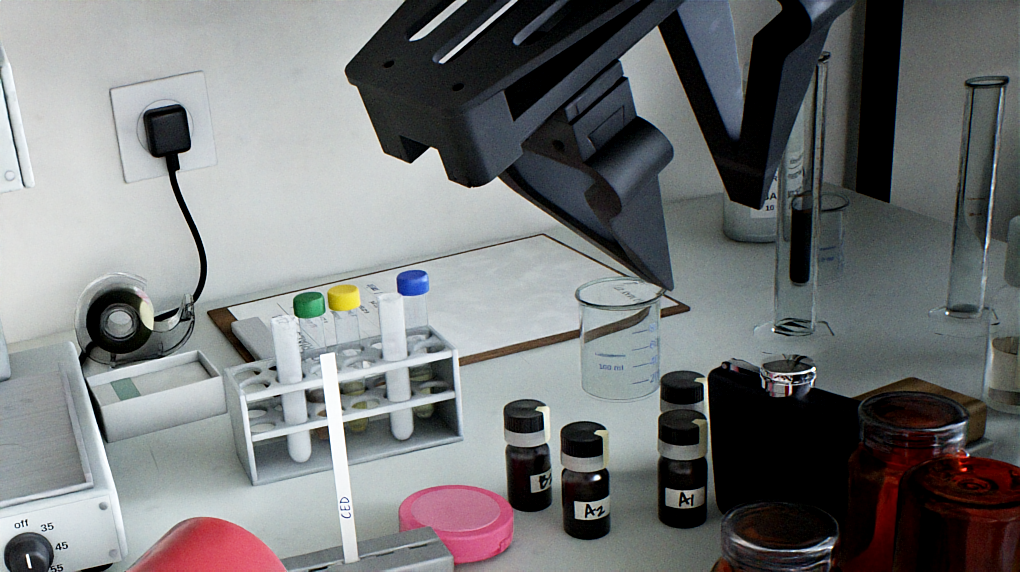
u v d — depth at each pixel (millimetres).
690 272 1010
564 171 352
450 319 995
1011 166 1228
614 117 310
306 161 1131
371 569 645
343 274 1148
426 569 644
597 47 300
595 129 309
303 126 1119
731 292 960
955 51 1175
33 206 1113
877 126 1147
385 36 317
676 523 682
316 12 1083
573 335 930
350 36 1095
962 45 1174
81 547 728
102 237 1132
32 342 1126
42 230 1122
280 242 1157
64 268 1138
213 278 1161
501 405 854
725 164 376
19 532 719
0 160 659
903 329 854
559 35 285
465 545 674
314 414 809
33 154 1096
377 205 1156
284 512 773
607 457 672
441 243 1178
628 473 745
